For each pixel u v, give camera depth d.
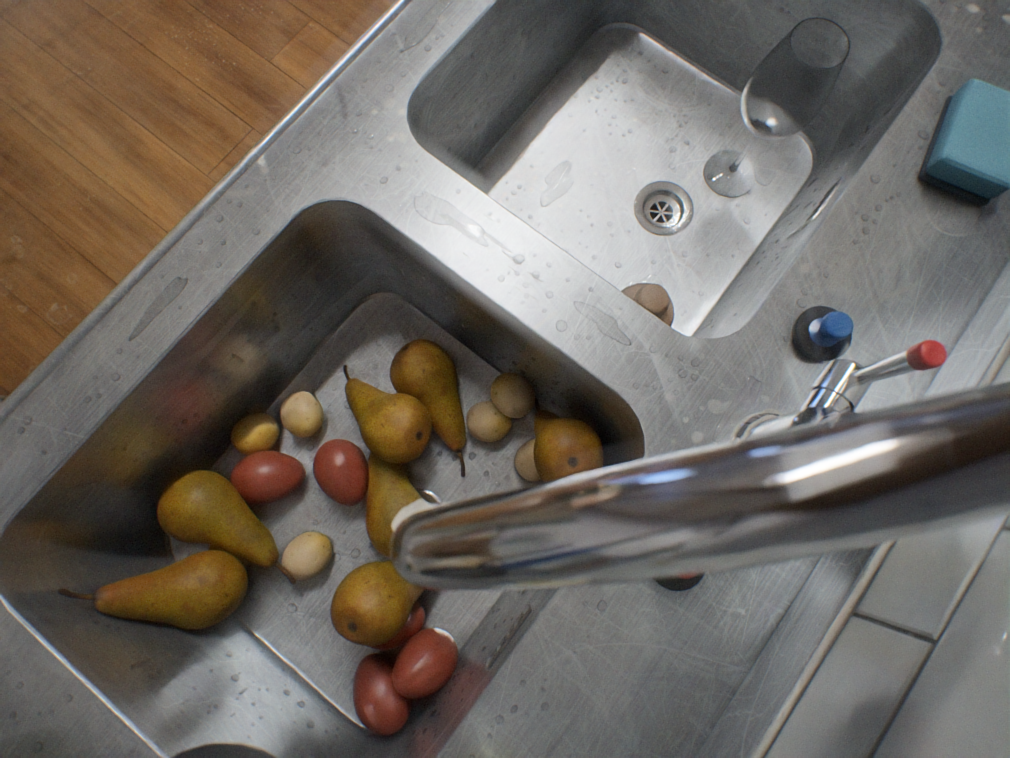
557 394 0.619
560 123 0.778
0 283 1.450
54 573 0.504
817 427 0.102
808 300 0.505
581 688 0.438
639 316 0.501
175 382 0.526
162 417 0.541
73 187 1.507
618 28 0.809
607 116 0.781
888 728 0.307
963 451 0.093
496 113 0.714
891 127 0.542
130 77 1.577
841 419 0.103
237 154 1.530
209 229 0.516
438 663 0.575
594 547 0.109
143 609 0.520
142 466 0.563
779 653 0.421
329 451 0.629
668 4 0.749
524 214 0.750
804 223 0.573
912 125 0.543
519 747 0.430
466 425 0.668
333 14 1.624
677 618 0.449
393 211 0.520
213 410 0.604
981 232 0.520
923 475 0.092
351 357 0.708
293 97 1.567
